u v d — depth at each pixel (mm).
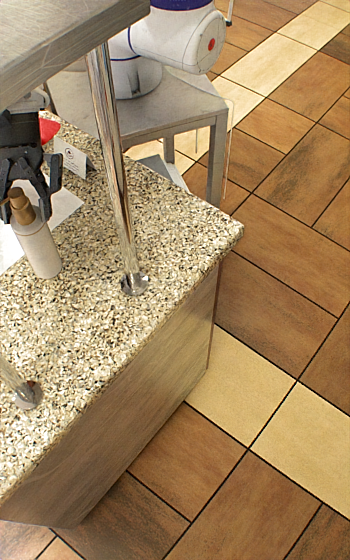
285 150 2246
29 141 679
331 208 2068
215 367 1707
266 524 1432
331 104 2427
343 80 2539
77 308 823
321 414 1613
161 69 1260
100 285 846
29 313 819
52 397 743
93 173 980
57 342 791
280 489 1488
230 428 1595
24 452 698
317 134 2306
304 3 2989
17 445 704
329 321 1793
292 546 1395
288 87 2494
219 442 1571
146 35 1016
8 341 792
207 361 1498
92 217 922
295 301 1837
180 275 855
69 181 970
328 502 1460
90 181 969
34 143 692
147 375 1012
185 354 1187
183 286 844
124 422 1079
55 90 1251
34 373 764
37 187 712
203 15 955
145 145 2265
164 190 954
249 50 2672
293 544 1398
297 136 2297
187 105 1209
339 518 1432
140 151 2245
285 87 2494
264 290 1863
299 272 1903
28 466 691
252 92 2468
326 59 2641
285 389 1661
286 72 2564
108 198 945
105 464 1164
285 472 1516
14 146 691
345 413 1614
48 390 749
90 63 446
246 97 2446
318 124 2344
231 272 1905
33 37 343
